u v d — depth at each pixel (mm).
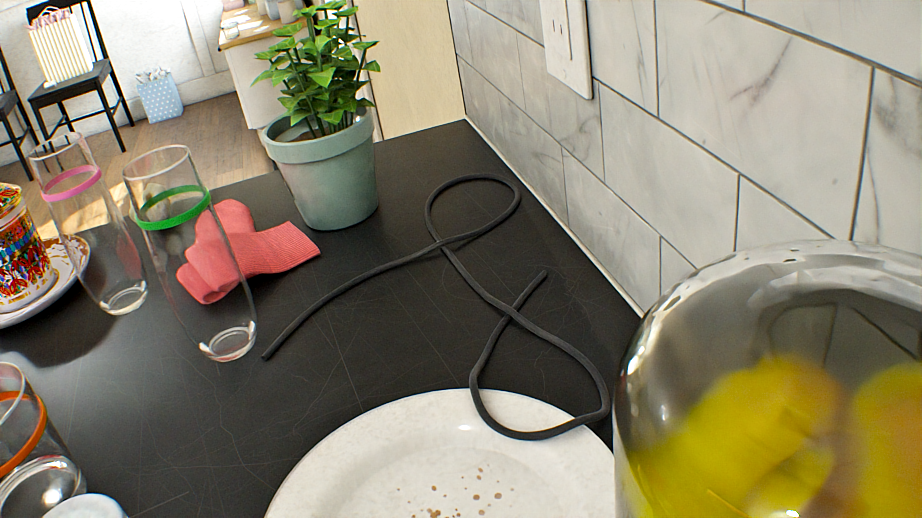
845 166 254
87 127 4066
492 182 699
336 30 624
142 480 436
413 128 1341
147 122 4073
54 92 3418
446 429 418
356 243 642
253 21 3309
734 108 316
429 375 482
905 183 225
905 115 216
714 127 338
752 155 314
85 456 461
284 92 601
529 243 598
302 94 586
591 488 362
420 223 654
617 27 404
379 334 527
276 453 441
